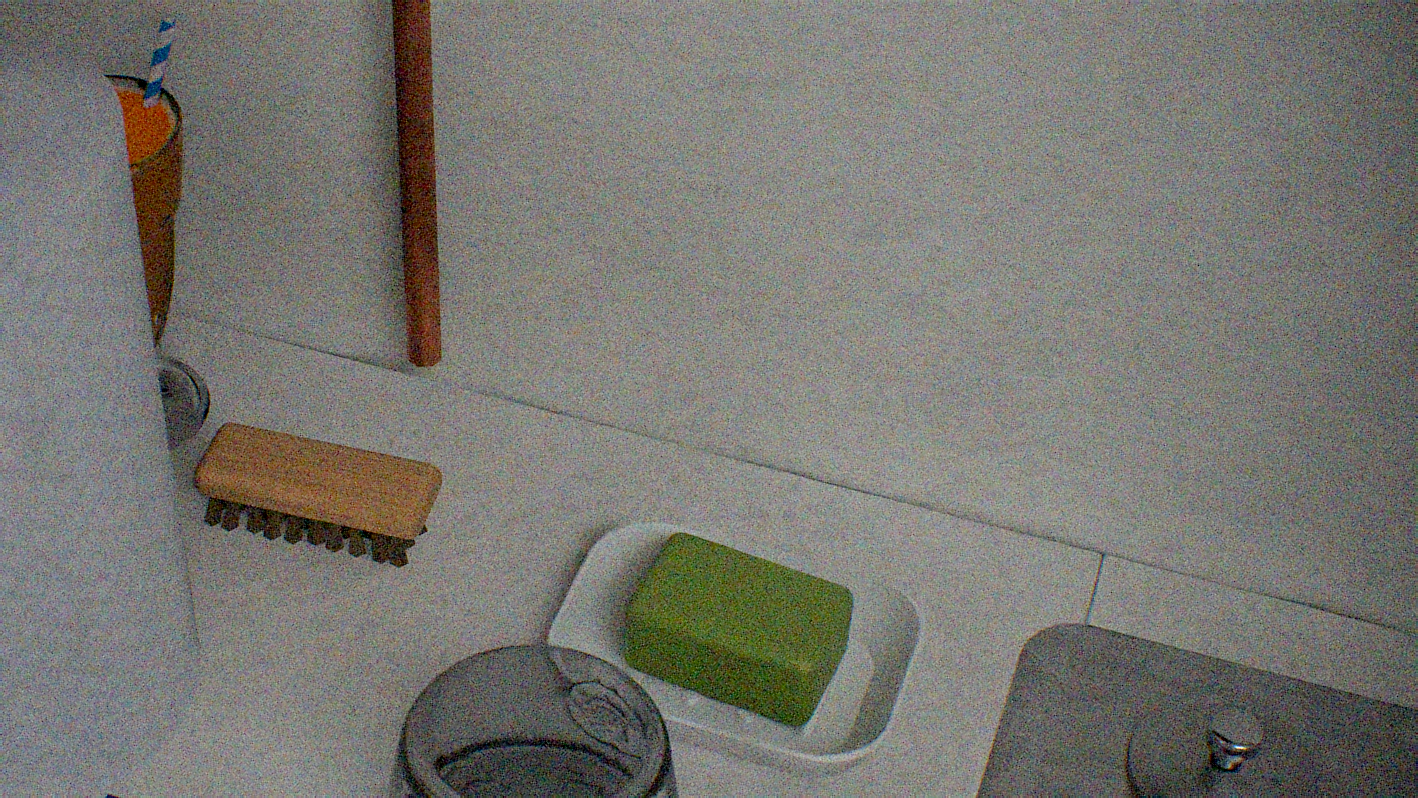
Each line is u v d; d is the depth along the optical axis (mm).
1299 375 738
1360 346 721
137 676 716
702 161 776
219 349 906
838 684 762
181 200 884
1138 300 744
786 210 776
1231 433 764
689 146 774
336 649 782
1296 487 768
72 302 612
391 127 819
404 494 802
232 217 879
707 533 793
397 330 885
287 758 744
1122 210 724
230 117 845
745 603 740
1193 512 793
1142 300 743
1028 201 736
